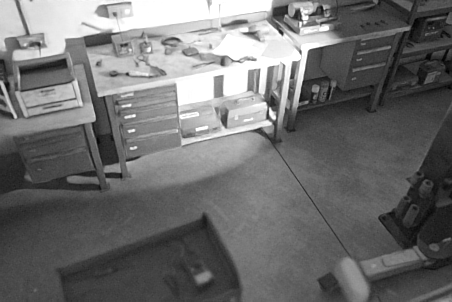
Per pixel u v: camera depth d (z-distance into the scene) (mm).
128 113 2892
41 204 3115
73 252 2809
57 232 2929
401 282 2685
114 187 3254
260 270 2730
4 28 2842
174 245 1962
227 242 2888
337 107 4102
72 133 2789
